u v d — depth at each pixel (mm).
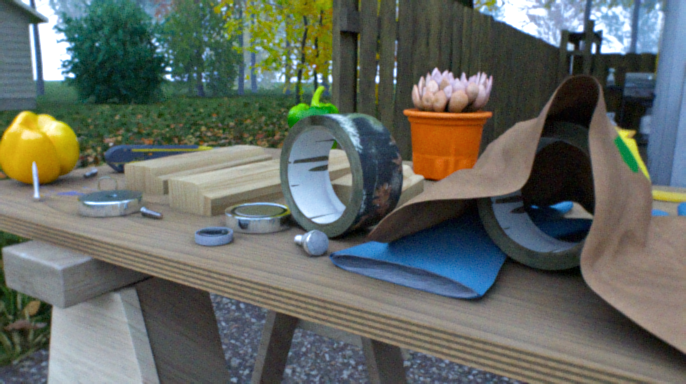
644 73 7561
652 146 5266
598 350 262
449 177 354
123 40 18579
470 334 278
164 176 610
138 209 524
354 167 409
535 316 300
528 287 343
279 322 949
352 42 2320
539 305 315
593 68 8121
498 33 4241
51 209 529
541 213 495
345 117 434
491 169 361
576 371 252
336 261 377
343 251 378
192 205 524
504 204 401
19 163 616
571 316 300
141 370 473
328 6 13338
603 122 300
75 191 614
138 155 750
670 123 2615
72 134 648
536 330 283
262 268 372
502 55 4434
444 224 452
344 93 2311
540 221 458
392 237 366
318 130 450
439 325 288
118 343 481
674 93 2585
